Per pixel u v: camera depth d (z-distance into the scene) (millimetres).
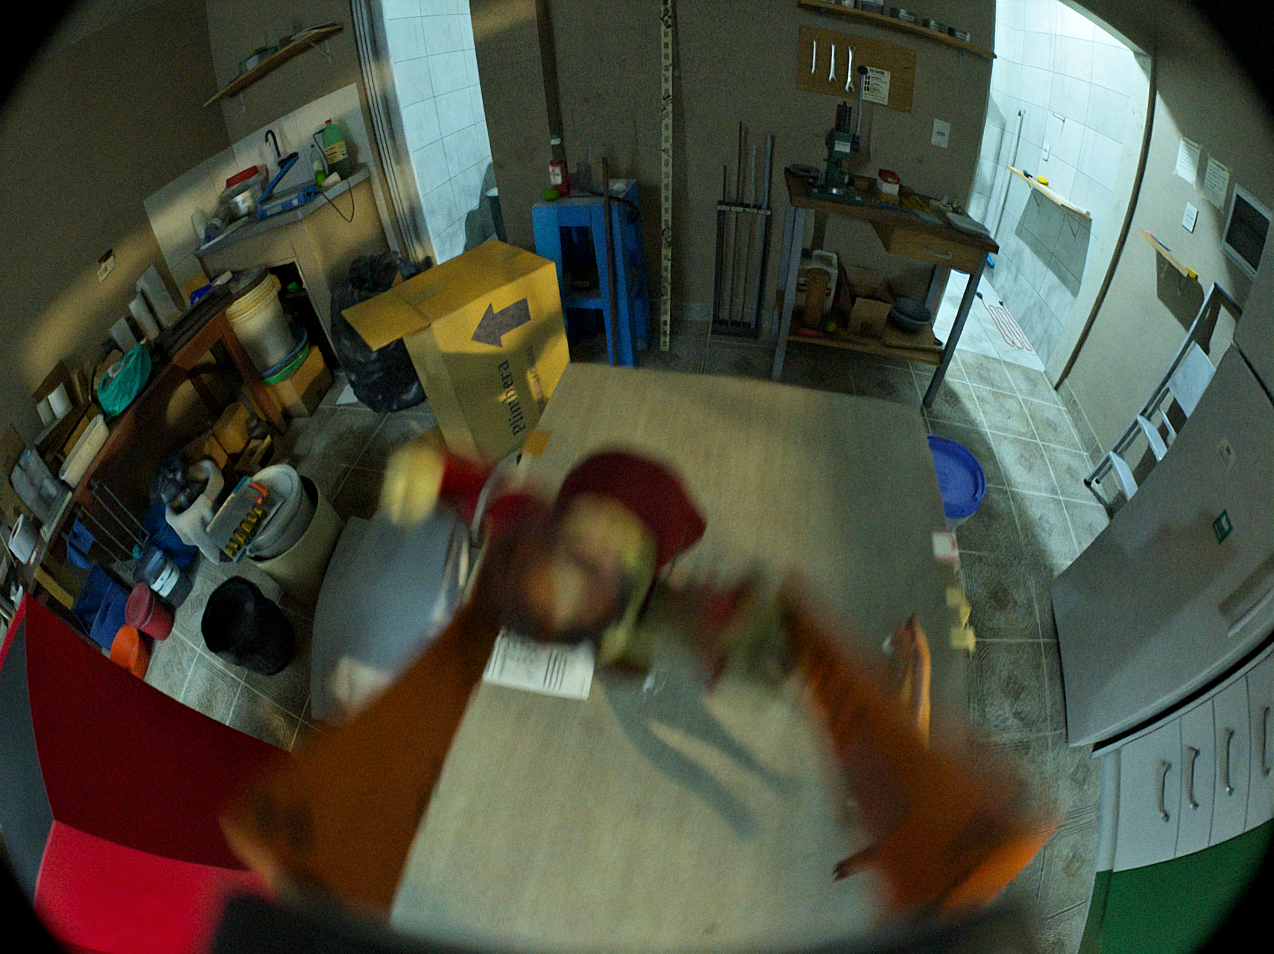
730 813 380
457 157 2550
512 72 1366
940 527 565
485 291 1333
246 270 1699
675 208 1869
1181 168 569
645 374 781
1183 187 610
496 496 134
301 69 1260
